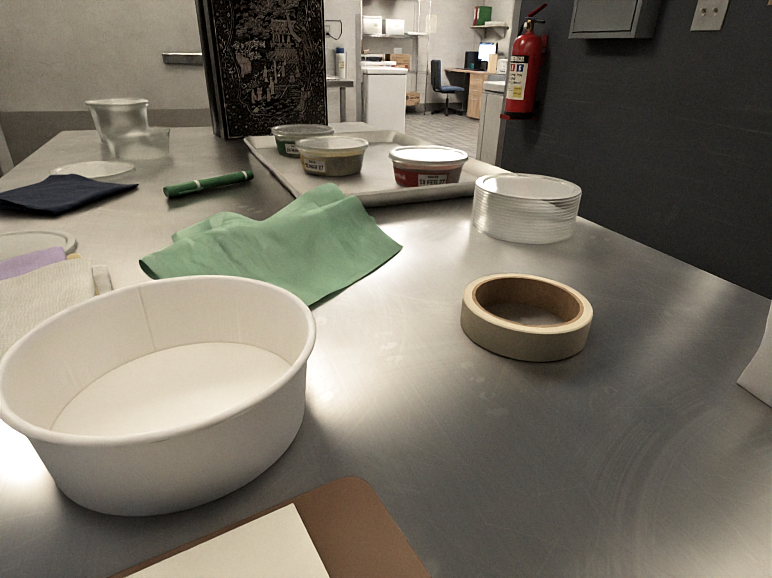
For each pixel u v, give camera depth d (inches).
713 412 11.21
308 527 8.16
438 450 9.97
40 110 84.14
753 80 60.28
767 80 58.83
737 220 64.62
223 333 12.79
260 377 11.56
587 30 78.75
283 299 11.63
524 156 104.70
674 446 10.21
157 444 7.54
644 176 77.14
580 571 7.71
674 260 19.42
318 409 11.01
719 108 64.66
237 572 7.37
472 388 11.81
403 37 326.92
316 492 8.80
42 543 7.94
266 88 40.89
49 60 81.65
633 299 16.27
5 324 12.67
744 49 60.72
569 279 17.58
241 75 39.36
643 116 75.70
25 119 83.87
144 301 11.90
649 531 8.39
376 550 7.81
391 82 217.66
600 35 76.56
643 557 7.95
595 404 11.38
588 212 89.59
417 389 11.73
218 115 40.67
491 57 304.03
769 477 9.52
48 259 16.08
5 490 8.85
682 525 8.51
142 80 87.64
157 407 10.54
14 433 10.13
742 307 15.93
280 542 7.83
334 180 29.20
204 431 7.81
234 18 37.47
